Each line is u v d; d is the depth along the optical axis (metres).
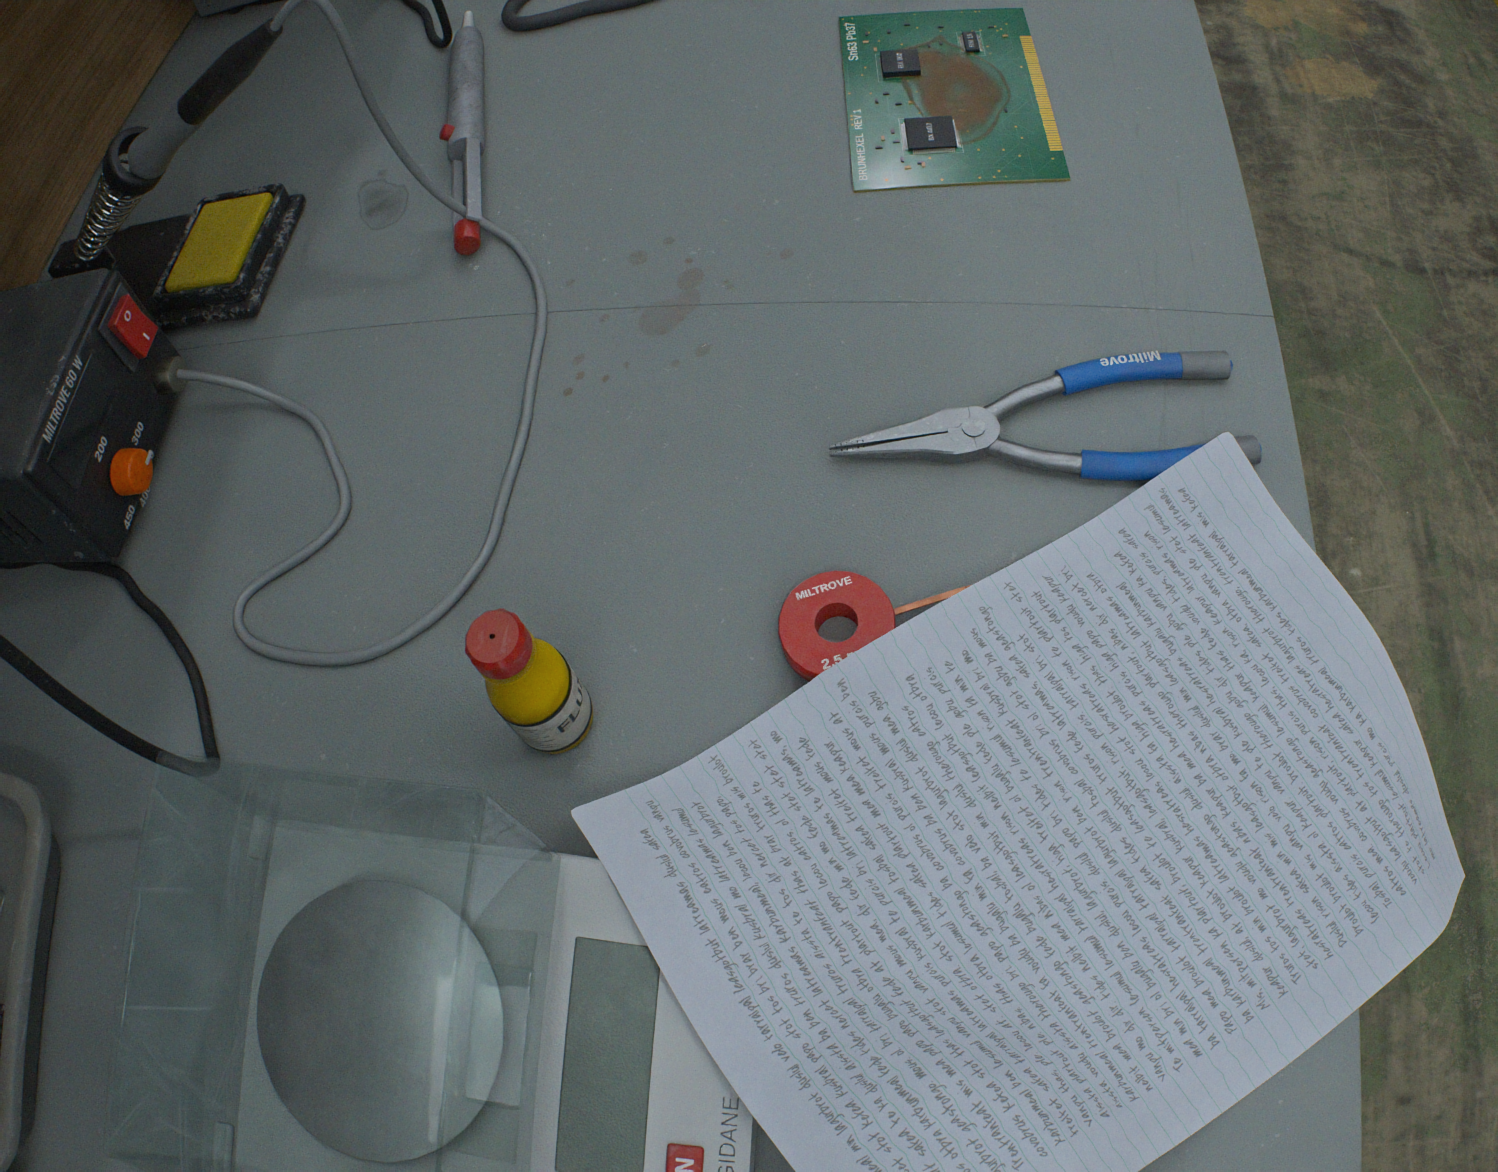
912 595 0.448
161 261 0.531
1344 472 1.396
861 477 0.469
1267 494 0.459
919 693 0.425
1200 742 0.420
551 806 0.415
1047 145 0.547
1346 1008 0.377
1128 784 0.414
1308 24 1.792
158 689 0.437
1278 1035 0.374
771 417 0.482
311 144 0.578
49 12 0.494
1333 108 1.690
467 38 0.581
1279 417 0.479
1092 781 0.415
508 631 0.362
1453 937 1.153
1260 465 0.469
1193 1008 0.380
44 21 0.492
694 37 0.595
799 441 0.477
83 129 0.567
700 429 0.481
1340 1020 0.375
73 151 0.561
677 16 0.605
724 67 0.582
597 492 0.470
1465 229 1.580
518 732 0.403
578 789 0.418
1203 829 0.406
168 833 0.410
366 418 0.491
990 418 0.469
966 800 0.413
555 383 0.494
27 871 0.366
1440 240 1.567
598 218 0.535
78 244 0.494
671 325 0.505
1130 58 0.580
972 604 0.438
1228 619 0.440
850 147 0.548
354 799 0.417
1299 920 0.391
